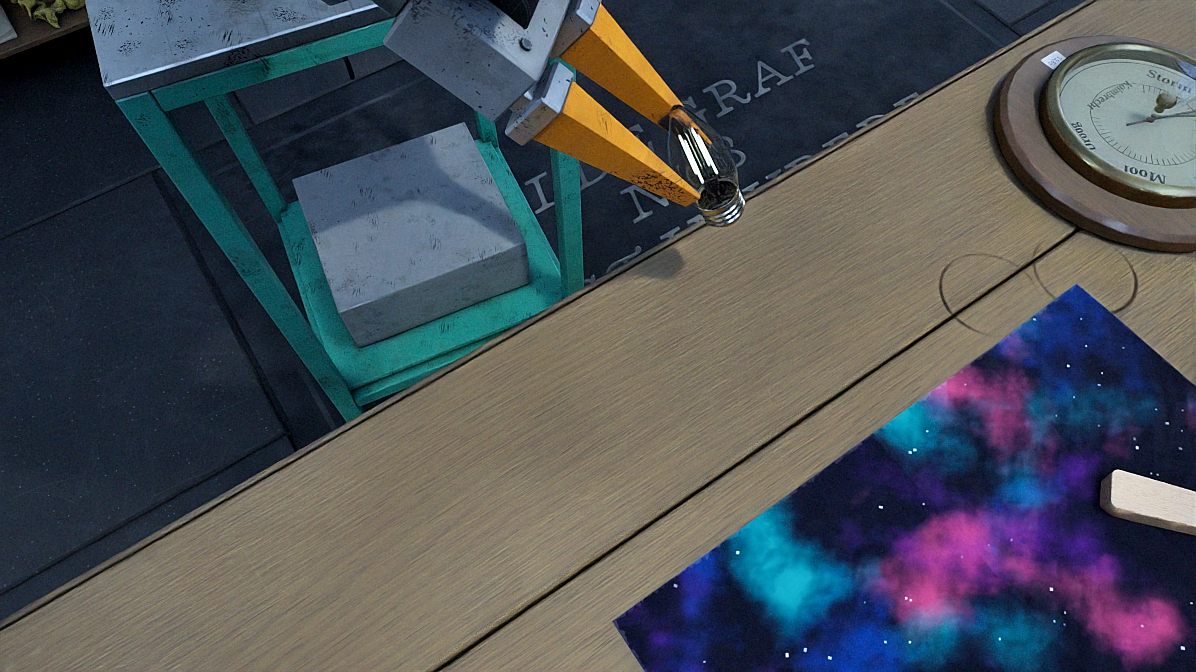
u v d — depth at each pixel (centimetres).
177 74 60.2
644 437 48.0
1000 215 56.0
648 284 53.3
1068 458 47.1
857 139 59.5
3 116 163.6
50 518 122.9
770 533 45.1
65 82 168.3
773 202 56.6
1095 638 42.3
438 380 49.9
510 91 37.6
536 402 49.2
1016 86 59.6
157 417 131.1
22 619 43.1
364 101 165.3
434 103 164.9
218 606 43.3
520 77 36.7
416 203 111.9
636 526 45.4
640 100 44.4
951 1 179.6
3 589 118.0
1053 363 50.2
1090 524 45.2
